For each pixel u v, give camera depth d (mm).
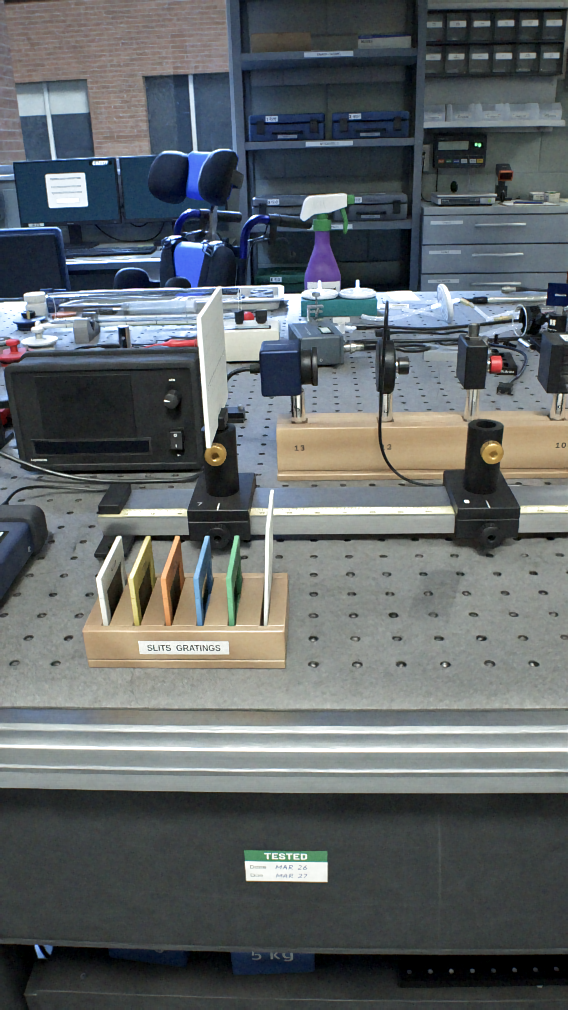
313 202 1348
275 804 437
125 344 784
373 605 489
